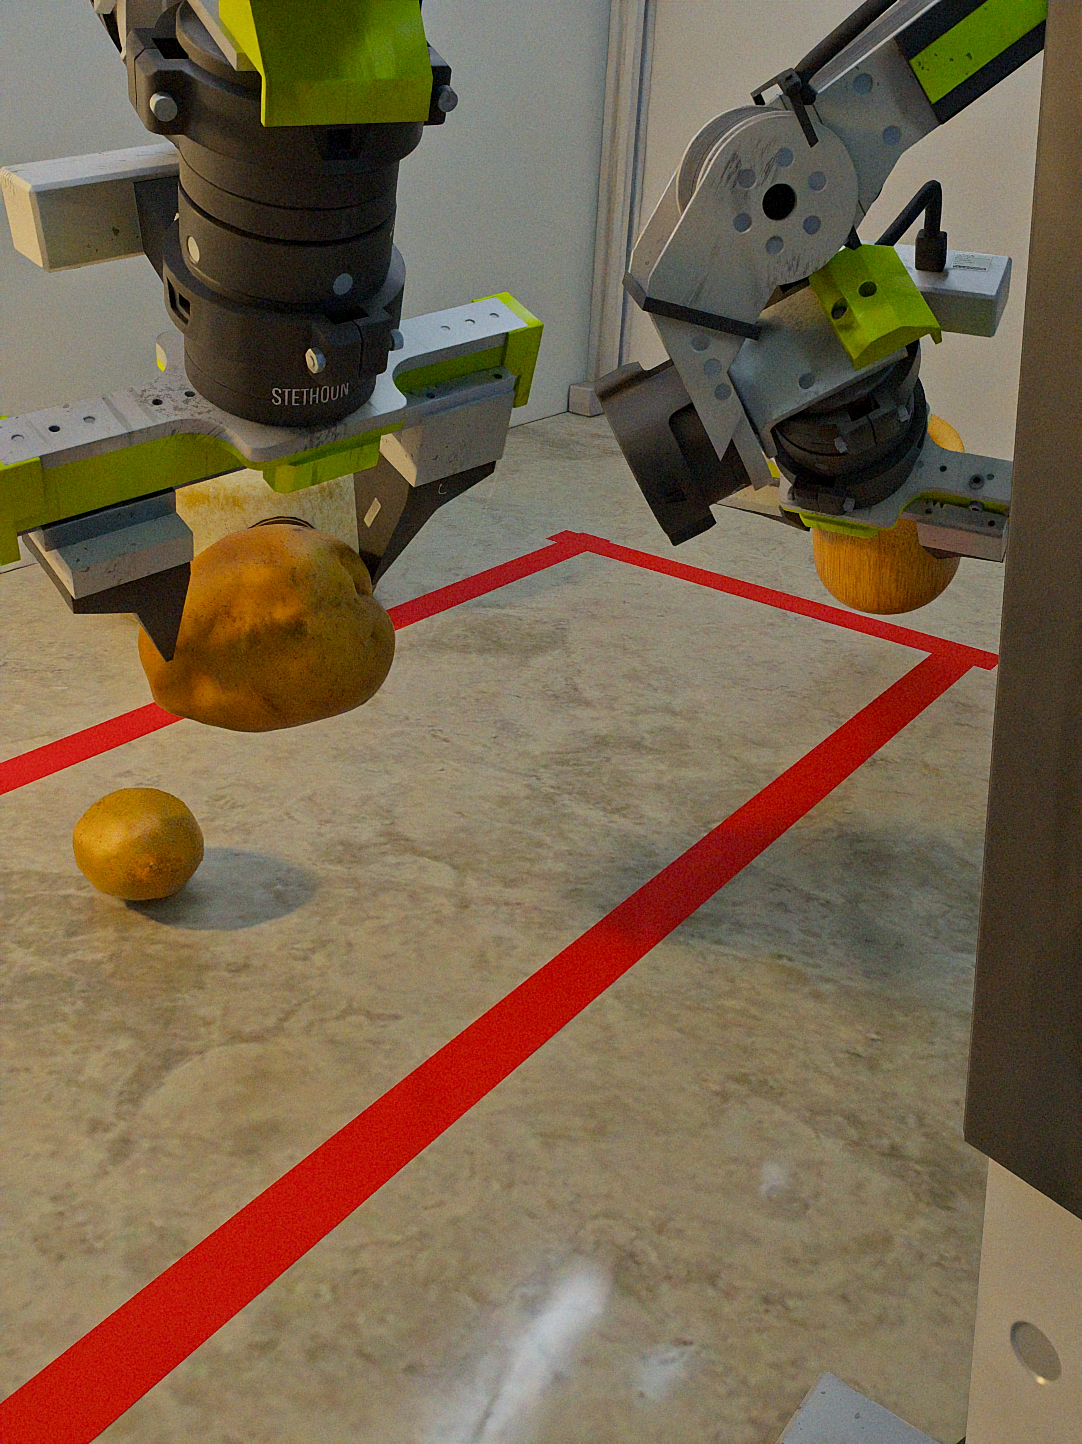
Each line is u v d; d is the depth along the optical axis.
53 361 0.797
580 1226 0.381
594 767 0.627
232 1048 0.441
